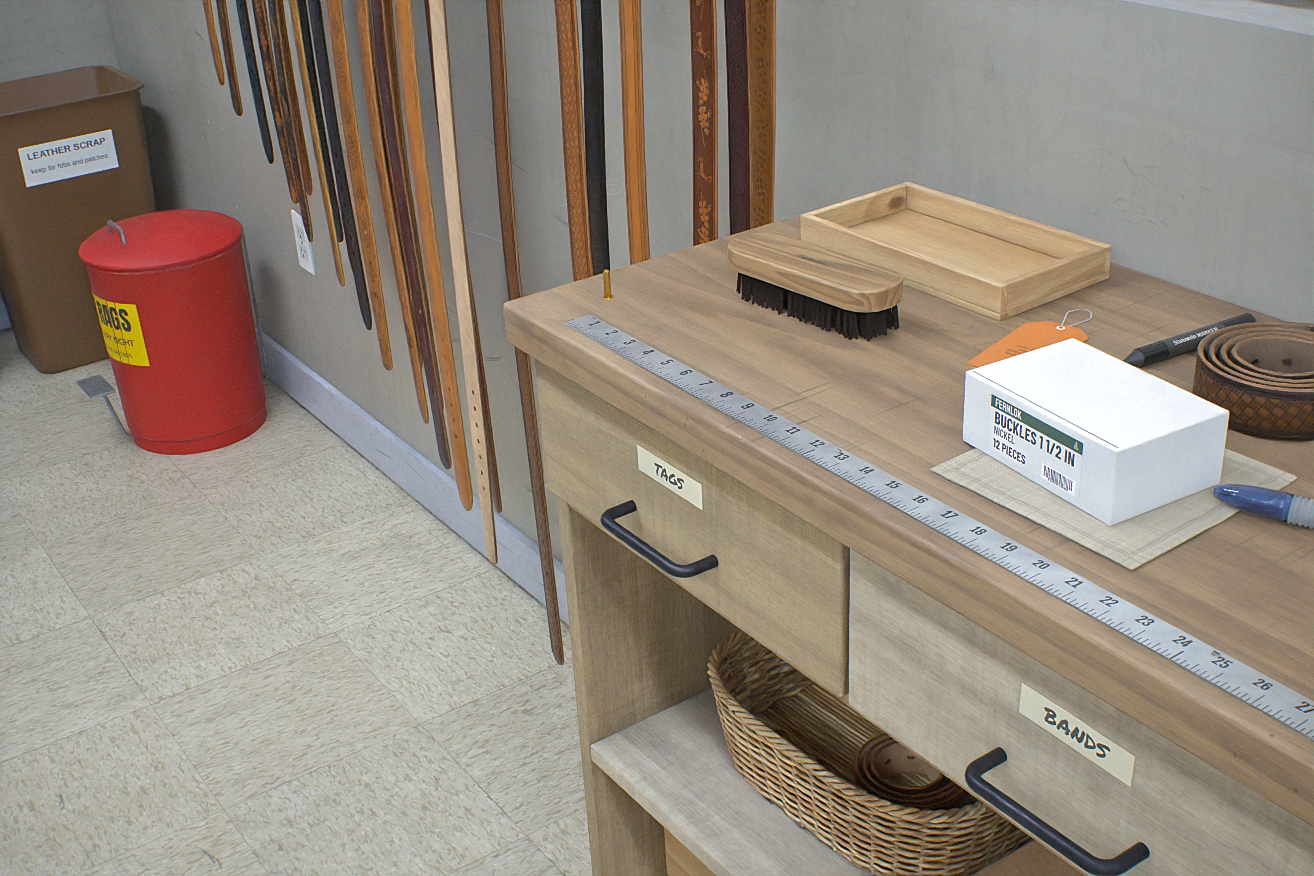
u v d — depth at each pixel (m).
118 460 3.083
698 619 1.556
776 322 1.252
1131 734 0.858
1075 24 1.290
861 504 0.986
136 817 2.117
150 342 2.968
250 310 3.108
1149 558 0.908
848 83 1.548
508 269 1.910
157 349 2.974
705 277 1.348
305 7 2.299
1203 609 0.862
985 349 1.185
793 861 1.368
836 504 1.004
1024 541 0.935
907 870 1.343
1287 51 1.135
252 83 2.464
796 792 1.381
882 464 1.031
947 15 1.408
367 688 2.357
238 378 3.082
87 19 3.597
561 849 2.019
